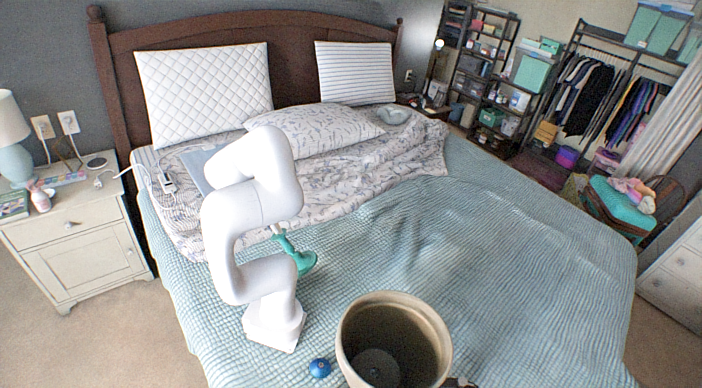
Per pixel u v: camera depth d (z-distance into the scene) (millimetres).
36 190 898
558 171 3054
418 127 1808
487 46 3465
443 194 1421
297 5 1624
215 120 1405
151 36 1173
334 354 728
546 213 1433
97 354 1100
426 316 656
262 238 1010
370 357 725
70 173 1112
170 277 838
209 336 706
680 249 1629
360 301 645
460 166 1687
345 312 607
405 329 697
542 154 3201
